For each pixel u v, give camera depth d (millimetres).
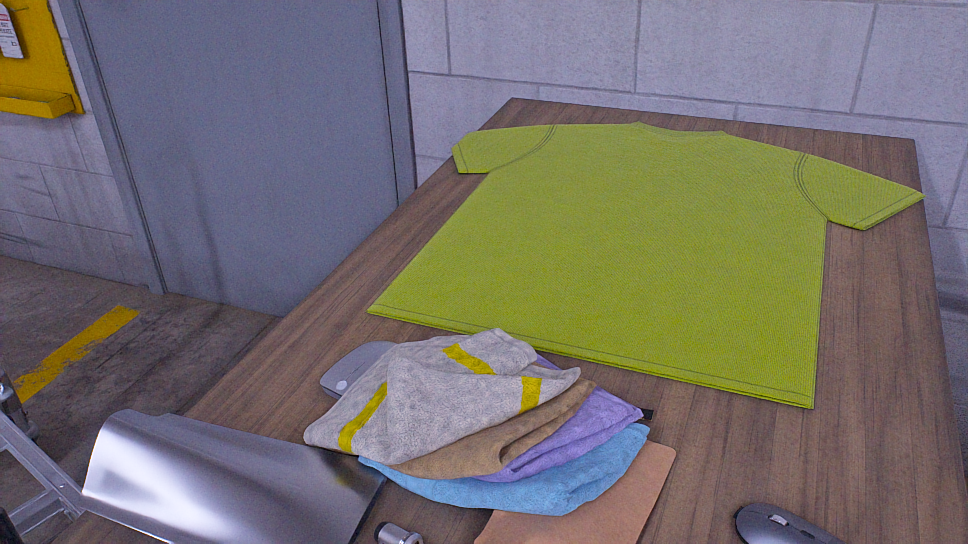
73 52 2105
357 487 718
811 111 1463
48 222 2542
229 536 663
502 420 725
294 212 2110
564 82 1619
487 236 1125
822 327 923
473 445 694
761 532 660
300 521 675
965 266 1503
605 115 1517
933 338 898
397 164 1880
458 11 1626
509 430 684
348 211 2035
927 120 1396
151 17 1950
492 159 1351
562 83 1622
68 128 2270
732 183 1240
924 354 874
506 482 683
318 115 1911
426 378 736
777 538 652
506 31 1609
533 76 1638
